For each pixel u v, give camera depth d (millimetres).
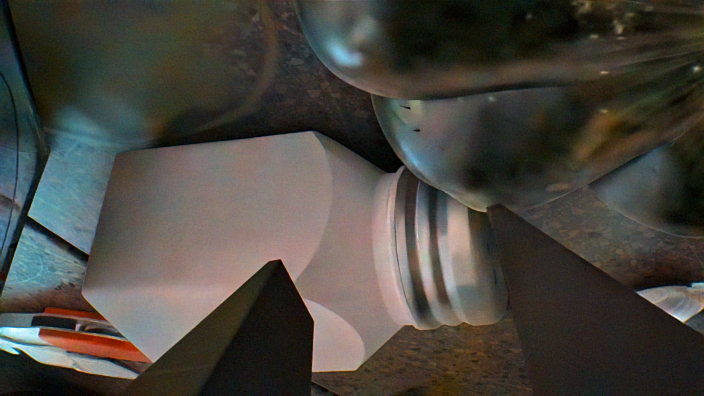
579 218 250
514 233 95
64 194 272
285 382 97
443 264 206
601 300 77
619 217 248
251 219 214
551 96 132
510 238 94
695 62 126
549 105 133
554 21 118
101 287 209
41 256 308
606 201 155
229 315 95
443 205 210
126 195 228
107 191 230
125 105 233
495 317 213
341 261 206
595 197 242
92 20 211
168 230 217
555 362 70
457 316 213
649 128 134
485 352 319
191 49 214
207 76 221
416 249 208
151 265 211
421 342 317
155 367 87
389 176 225
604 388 65
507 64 122
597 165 140
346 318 207
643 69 127
